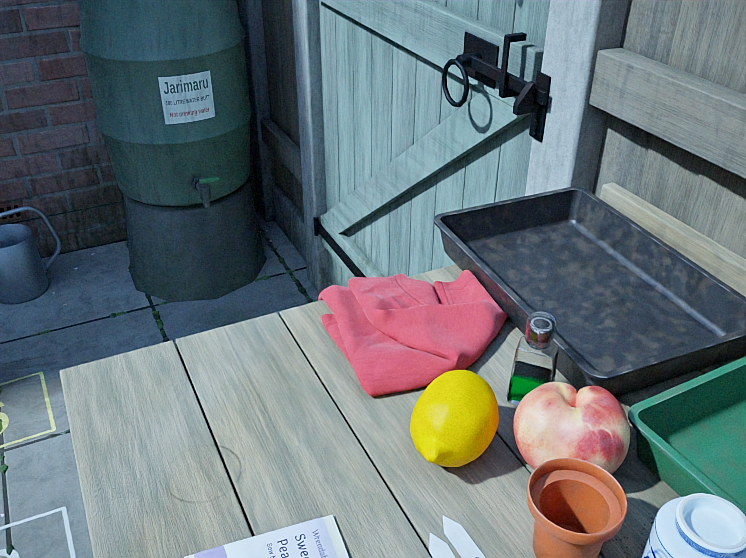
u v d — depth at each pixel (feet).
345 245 6.659
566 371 2.385
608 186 3.162
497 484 2.057
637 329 2.643
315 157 6.845
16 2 6.938
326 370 2.467
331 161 6.696
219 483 2.059
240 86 6.877
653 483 2.061
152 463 2.121
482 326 2.553
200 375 2.445
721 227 2.976
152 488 2.044
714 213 2.985
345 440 2.198
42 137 7.646
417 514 1.971
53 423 6.089
